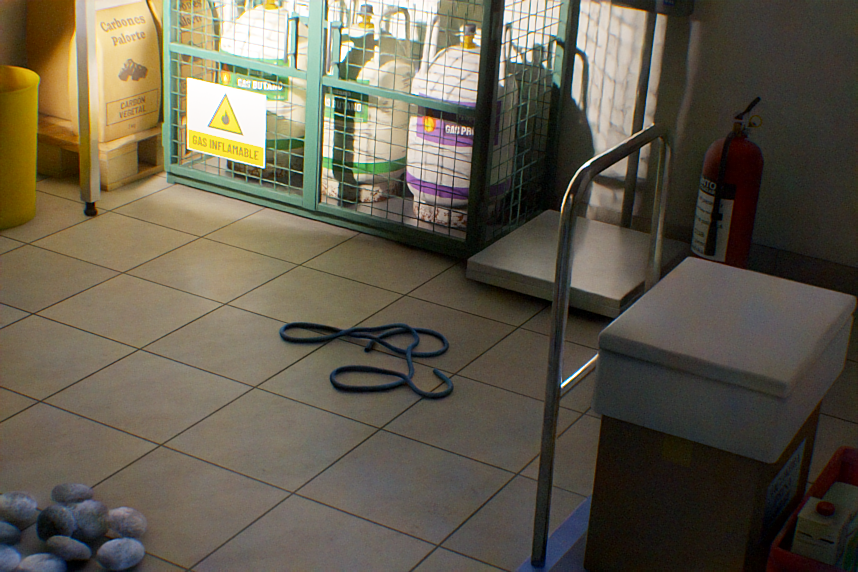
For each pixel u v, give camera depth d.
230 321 3.729
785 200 4.153
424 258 4.191
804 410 2.348
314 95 4.212
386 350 3.632
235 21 4.531
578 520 2.661
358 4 4.455
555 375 2.376
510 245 4.104
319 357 3.574
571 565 2.523
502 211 4.246
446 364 3.582
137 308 3.765
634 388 2.321
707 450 2.327
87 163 4.255
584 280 3.908
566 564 2.525
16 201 4.189
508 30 4.241
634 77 4.258
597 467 2.438
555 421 2.410
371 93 4.121
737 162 3.935
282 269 4.054
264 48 4.424
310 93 4.216
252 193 4.440
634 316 2.383
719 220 3.995
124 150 4.540
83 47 4.124
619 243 4.170
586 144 4.399
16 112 4.079
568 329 3.812
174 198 4.506
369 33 4.331
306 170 4.309
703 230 4.038
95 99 4.202
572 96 4.372
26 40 4.672
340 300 3.889
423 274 4.084
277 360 3.545
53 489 2.876
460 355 3.632
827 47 3.962
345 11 4.663
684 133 4.237
